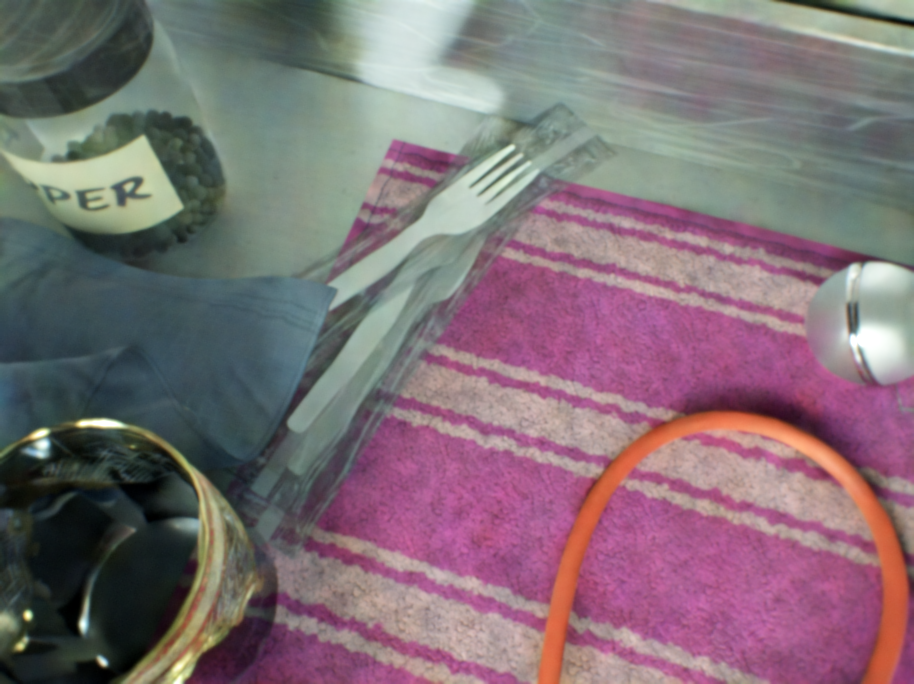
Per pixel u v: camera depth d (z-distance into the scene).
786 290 0.350
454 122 0.405
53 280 0.338
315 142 0.401
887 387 0.327
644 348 0.338
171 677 0.219
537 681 0.279
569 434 0.321
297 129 0.405
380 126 0.405
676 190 0.382
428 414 0.327
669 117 0.368
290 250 0.371
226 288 0.342
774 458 0.314
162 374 0.305
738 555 0.297
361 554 0.301
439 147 0.398
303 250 0.371
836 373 0.312
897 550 0.289
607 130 0.388
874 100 0.323
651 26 0.327
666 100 0.359
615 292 0.352
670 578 0.294
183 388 0.307
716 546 0.299
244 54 0.428
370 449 0.320
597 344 0.340
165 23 0.427
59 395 0.277
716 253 0.360
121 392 0.300
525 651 0.283
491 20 0.352
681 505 0.307
